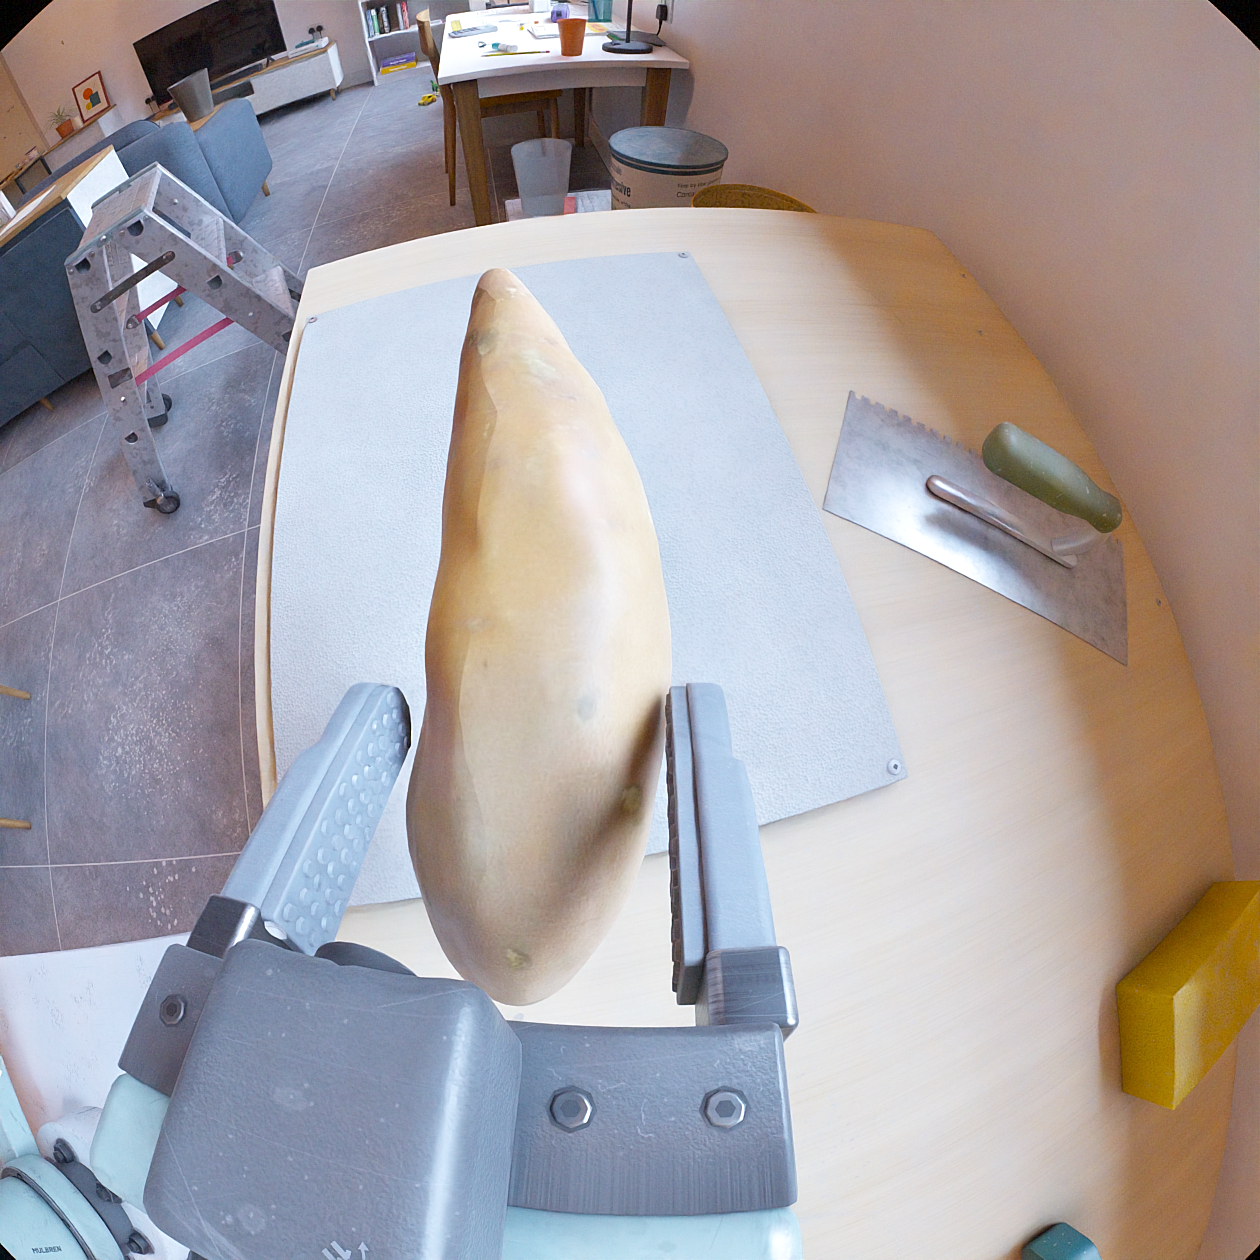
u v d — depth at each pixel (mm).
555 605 97
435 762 100
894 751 268
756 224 433
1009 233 393
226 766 996
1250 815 263
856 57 439
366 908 241
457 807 96
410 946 237
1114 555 337
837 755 266
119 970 224
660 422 324
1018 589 318
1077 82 207
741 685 275
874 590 310
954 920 252
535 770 95
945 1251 173
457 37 916
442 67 779
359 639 271
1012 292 428
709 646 280
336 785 84
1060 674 302
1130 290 288
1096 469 367
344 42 2048
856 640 286
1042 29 194
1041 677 300
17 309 831
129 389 841
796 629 286
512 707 94
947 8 265
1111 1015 227
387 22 1922
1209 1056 164
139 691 1026
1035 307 407
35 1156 101
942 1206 188
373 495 298
